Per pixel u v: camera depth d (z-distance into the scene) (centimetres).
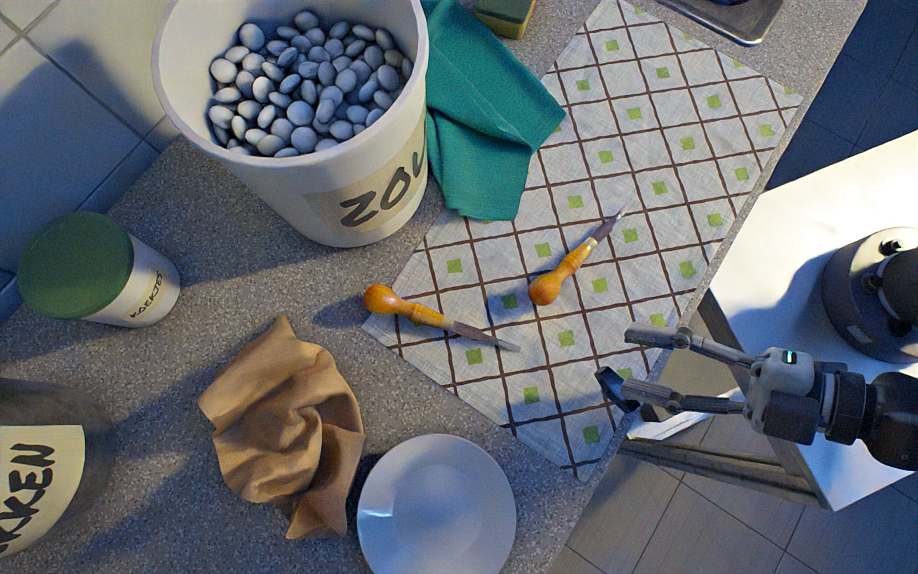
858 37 167.5
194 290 49.3
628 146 53.6
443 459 44.2
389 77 38.7
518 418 46.1
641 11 58.3
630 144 53.7
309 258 50.2
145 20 45.6
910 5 171.3
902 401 25.7
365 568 42.8
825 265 60.2
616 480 130.3
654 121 54.4
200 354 47.6
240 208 51.6
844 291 55.5
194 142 31.2
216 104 40.2
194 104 36.7
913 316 52.0
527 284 49.5
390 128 32.3
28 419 36.6
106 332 48.1
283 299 49.1
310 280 49.6
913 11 170.7
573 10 58.4
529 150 52.2
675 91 55.5
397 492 43.7
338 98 38.0
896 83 162.8
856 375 27.6
